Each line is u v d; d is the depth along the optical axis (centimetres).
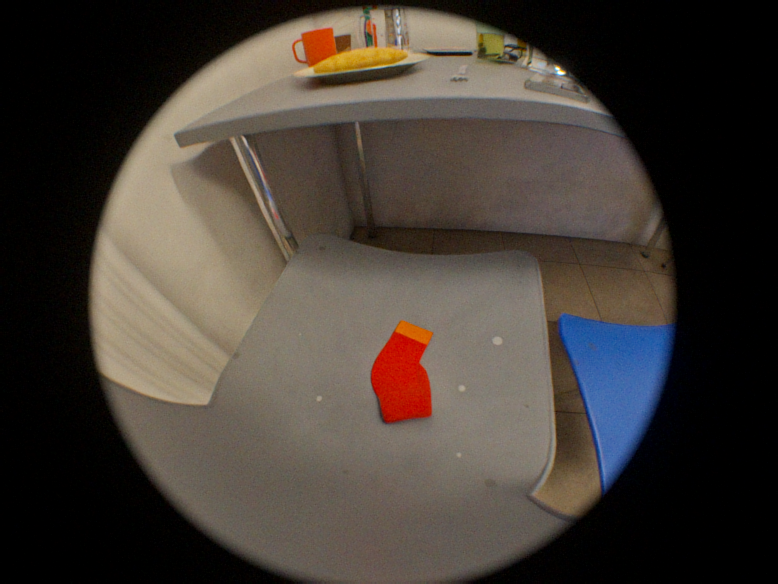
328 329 42.5
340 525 15.6
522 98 23.4
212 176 47.1
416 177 111.2
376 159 108.0
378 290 47.0
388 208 126.1
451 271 47.5
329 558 10.2
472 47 70.3
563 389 74.2
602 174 91.6
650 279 96.2
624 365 32.1
